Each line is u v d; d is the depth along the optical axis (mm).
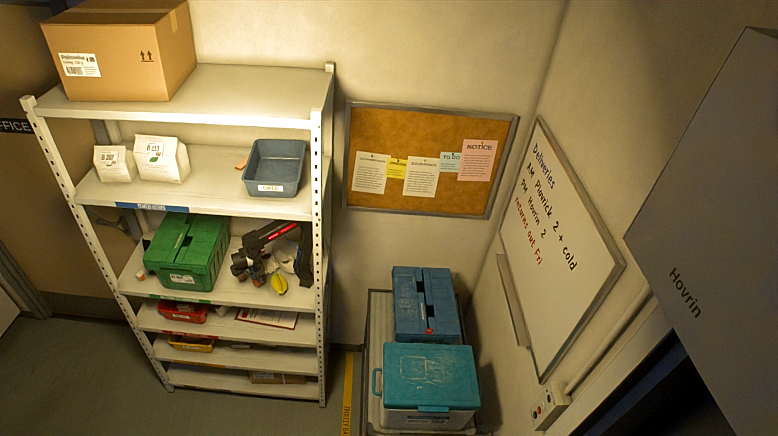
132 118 1237
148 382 2468
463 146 1764
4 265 2337
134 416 2293
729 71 444
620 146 1064
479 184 1892
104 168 1482
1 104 1705
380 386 1771
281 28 1468
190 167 1644
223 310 2077
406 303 1932
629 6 1029
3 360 2446
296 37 1490
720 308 438
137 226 2087
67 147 1856
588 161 1230
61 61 1169
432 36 1485
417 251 2190
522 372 1593
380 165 1832
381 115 1679
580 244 1226
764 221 393
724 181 445
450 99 1645
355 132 1730
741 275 415
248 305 1831
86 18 1150
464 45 1504
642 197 961
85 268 2425
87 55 1165
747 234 411
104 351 2586
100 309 2700
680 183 517
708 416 869
